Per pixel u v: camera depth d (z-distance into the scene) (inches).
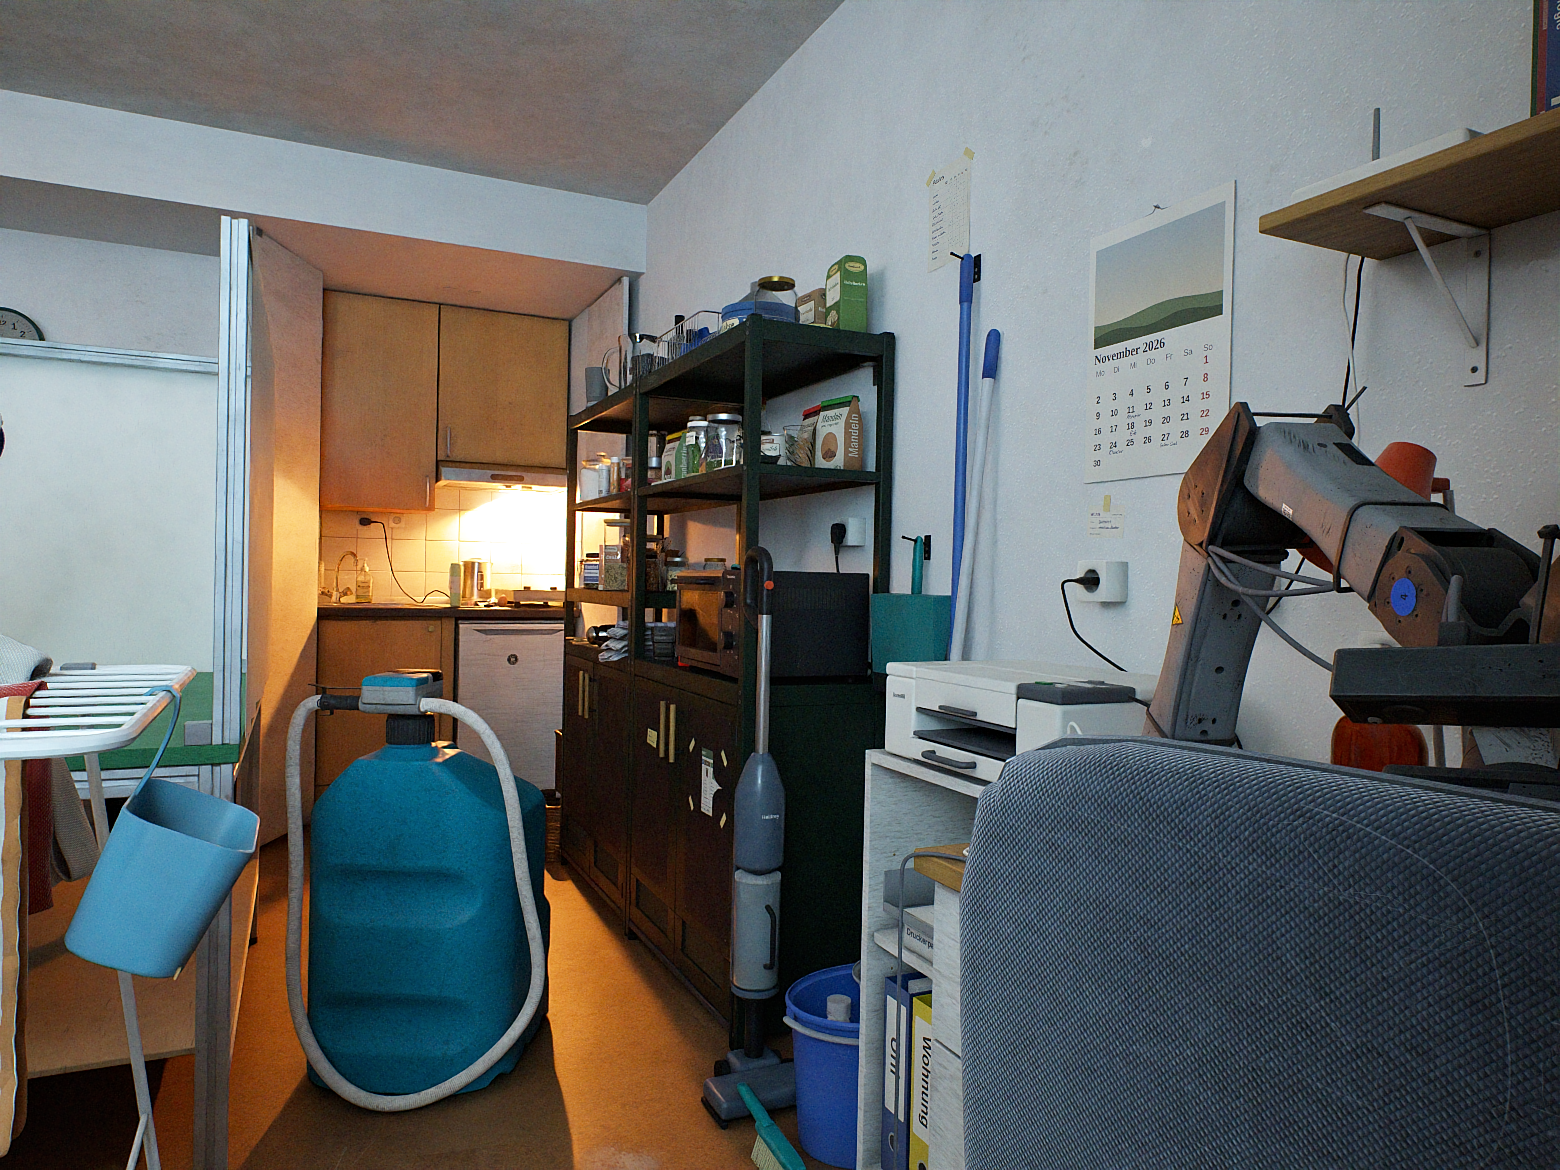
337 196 140.24
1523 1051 9.45
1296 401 54.84
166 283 152.67
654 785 106.15
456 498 193.67
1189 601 32.16
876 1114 67.05
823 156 105.13
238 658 65.08
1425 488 40.76
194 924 33.64
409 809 78.26
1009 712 54.23
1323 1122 11.16
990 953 15.63
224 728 65.14
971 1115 16.24
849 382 99.42
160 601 107.80
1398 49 50.02
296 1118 75.27
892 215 92.66
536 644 177.51
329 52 113.79
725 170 129.45
